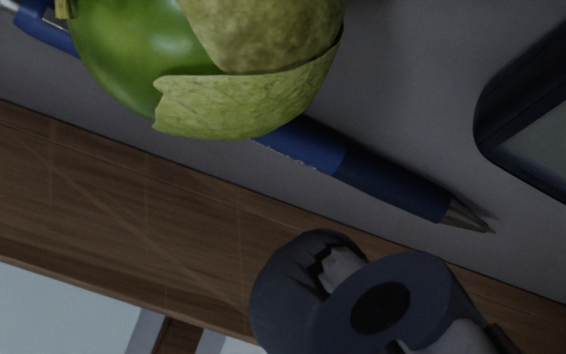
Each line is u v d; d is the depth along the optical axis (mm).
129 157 359
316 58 242
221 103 236
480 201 351
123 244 348
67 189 348
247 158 355
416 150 335
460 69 301
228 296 354
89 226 346
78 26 237
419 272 147
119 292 342
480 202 352
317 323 148
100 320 350
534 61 279
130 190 355
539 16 279
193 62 232
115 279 343
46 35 303
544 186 307
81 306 349
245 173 362
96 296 351
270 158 353
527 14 279
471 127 321
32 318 344
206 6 225
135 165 359
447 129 324
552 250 368
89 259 343
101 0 232
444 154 334
